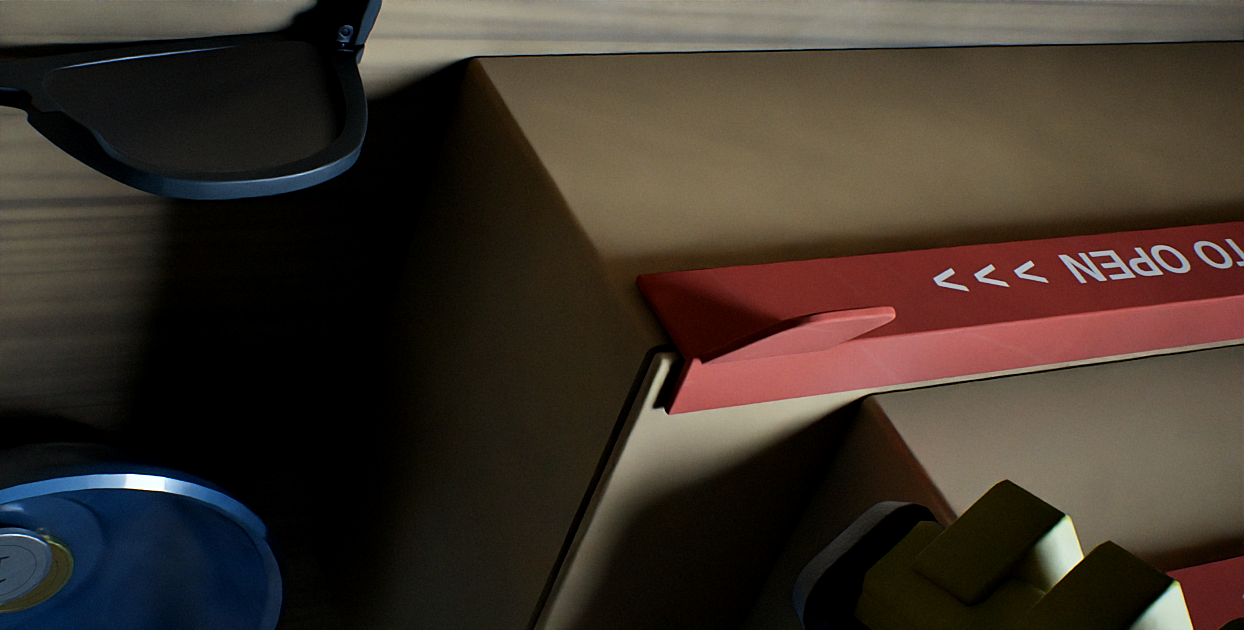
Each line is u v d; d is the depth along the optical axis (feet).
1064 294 1.298
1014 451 1.257
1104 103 1.535
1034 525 0.483
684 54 1.397
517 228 1.271
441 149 1.358
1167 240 1.389
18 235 1.251
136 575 1.486
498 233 1.295
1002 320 1.254
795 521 1.333
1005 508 0.490
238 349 1.417
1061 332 1.291
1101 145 1.484
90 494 1.403
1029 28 1.556
